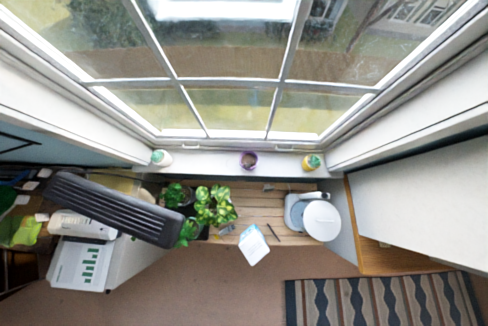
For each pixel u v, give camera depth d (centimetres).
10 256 93.8
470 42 15.4
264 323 96.9
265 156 57.9
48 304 95.9
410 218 32.7
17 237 50.4
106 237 49.0
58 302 96.8
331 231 44.0
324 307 100.2
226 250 114.8
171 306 99.6
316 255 114.0
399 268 45.3
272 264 111.5
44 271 104.0
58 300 97.3
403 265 45.6
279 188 73.2
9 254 94.3
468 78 17.1
